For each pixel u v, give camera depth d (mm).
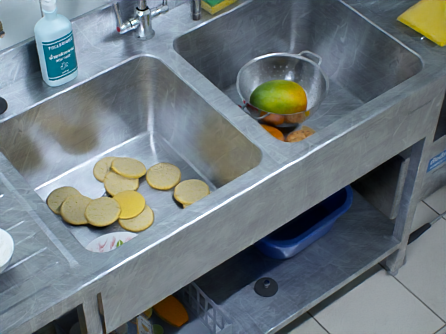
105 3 2281
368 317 2811
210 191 2319
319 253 2748
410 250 2984
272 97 2349
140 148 2430
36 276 1849
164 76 2305
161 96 2365
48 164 2315
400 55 2350
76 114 2278
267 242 2613
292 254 2718
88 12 2252
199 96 2205
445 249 2987
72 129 2299
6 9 2100
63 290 1818
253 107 2372
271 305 2623
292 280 2682
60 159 2332
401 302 2848
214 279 2683
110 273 1854
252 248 2760
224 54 2500
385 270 2930
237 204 2003
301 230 2802
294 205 2182
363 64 2482
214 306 2441
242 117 2148
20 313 1782
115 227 2250
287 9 2560
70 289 1818
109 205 2264
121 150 2425
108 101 2322
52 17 2095
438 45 2330
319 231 2730
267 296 2638
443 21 2378
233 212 2013
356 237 2789
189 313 2597
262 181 2014
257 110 2369
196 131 2293
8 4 2095
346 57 2528
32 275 1847
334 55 2566
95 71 2254
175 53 2300
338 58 2558
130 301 1978
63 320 2440
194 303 2627
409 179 2596
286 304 2625
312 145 2086
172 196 2318
